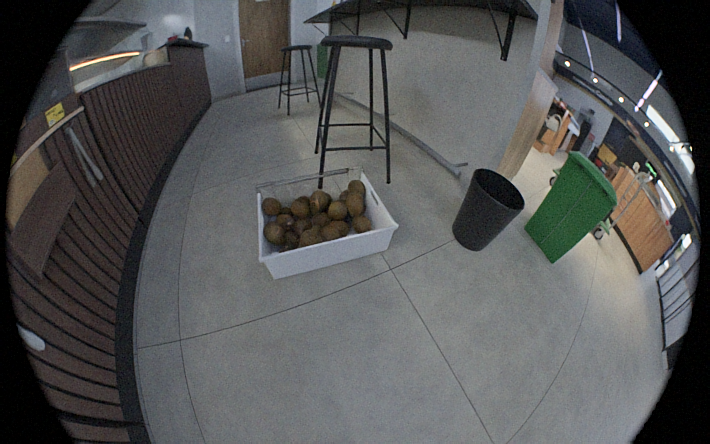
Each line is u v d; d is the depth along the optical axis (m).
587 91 3.329
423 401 0.442
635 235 0.731
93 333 0.192
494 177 0.731
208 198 0.936
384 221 0.747
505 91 0.549
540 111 0.672
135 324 0.448
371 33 1.089
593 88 2.857
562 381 0.369
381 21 0.931
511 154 0.868
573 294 0.640
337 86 1.973
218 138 1.452
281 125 1.569
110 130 0.374
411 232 0.858
